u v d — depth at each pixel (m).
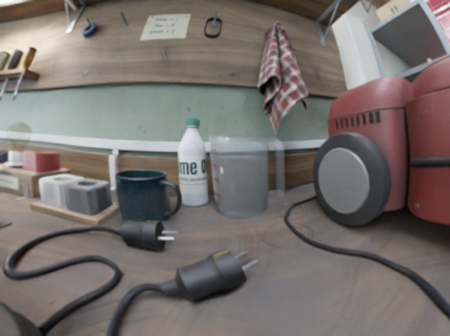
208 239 0.155
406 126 0.157
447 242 0.061
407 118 0.147
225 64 0.402
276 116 0.353
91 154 0.223
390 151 0.156
